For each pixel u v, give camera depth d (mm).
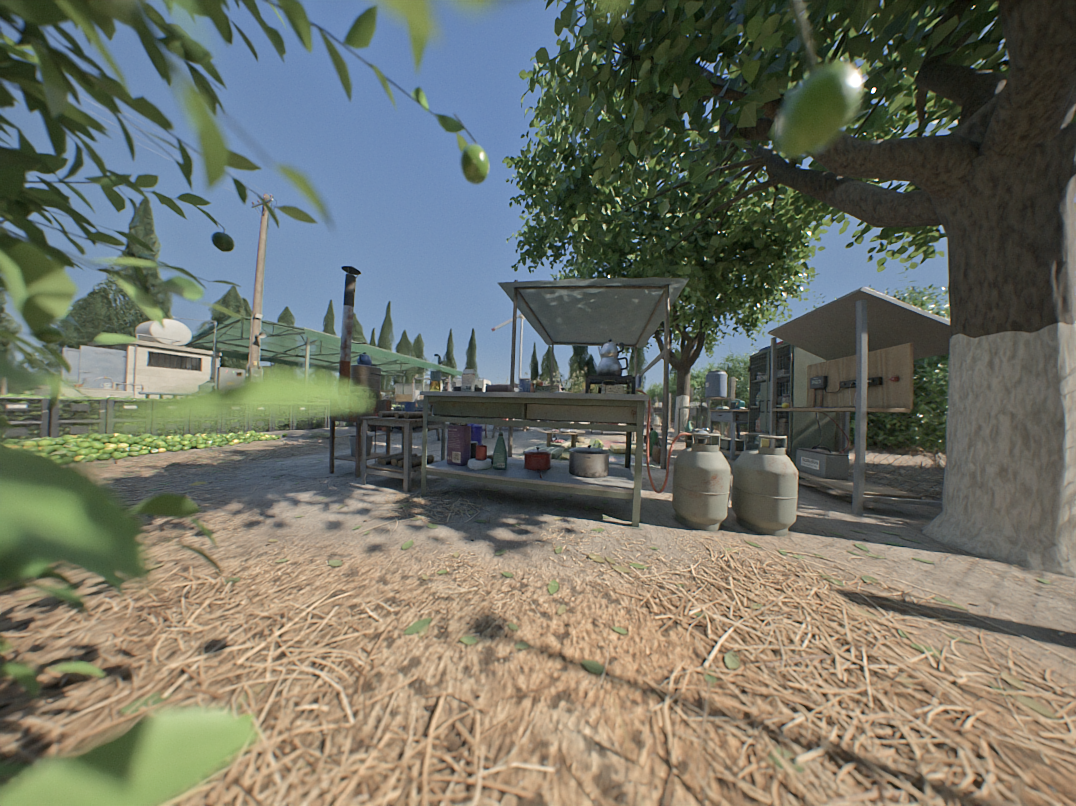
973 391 1143
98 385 6510
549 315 4199
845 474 1890
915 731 442
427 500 1656
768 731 453
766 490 1271
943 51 1580
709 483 1307
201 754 118
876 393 1724
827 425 2414
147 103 405
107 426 2978
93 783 97
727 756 423
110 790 97
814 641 642
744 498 1353
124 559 81
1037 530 988
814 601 788
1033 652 603
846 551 1113
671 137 2416
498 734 454
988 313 1103
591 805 366
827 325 1974
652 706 463
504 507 1620
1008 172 1039
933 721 456
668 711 496
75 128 495
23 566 199
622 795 377
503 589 863
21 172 465
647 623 728
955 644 632
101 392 5117
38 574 217
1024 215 1024
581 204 2633
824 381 2146
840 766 405
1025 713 468
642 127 1527
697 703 502
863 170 1399
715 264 4725
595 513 1562
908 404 1524
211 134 167
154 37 115
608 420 1506
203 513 1267
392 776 381
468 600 803
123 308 9612
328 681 515
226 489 1631
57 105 365
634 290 3099
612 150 1932
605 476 1636
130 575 81
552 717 485
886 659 590
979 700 490
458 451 1812
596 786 387
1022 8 905
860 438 1558
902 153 1259
